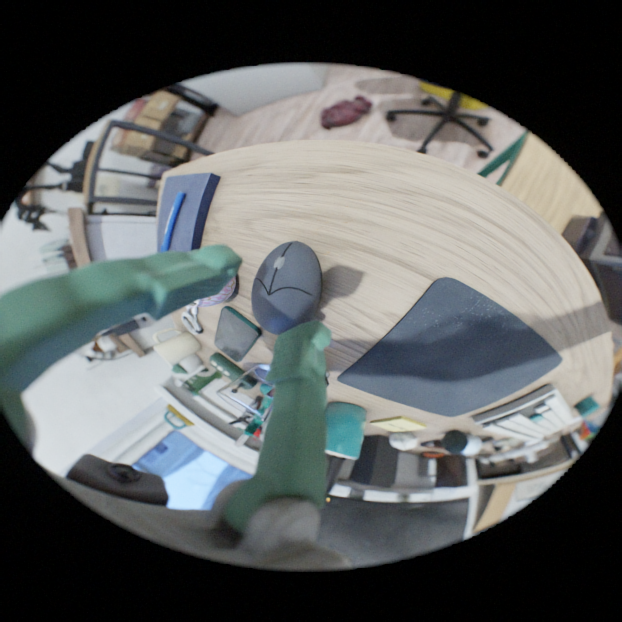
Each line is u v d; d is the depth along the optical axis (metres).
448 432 0.148
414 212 0.061
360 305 0.111
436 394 0.121
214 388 0.412
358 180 0.060
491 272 0.056
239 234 0.117
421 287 0.085
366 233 0.081
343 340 0.136
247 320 0.174
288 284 0.089
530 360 0.055
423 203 0.055
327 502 0.087
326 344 0.070
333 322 0.130
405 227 0.069
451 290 0.074
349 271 0.100
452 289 0.073
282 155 0.060
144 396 0.274
